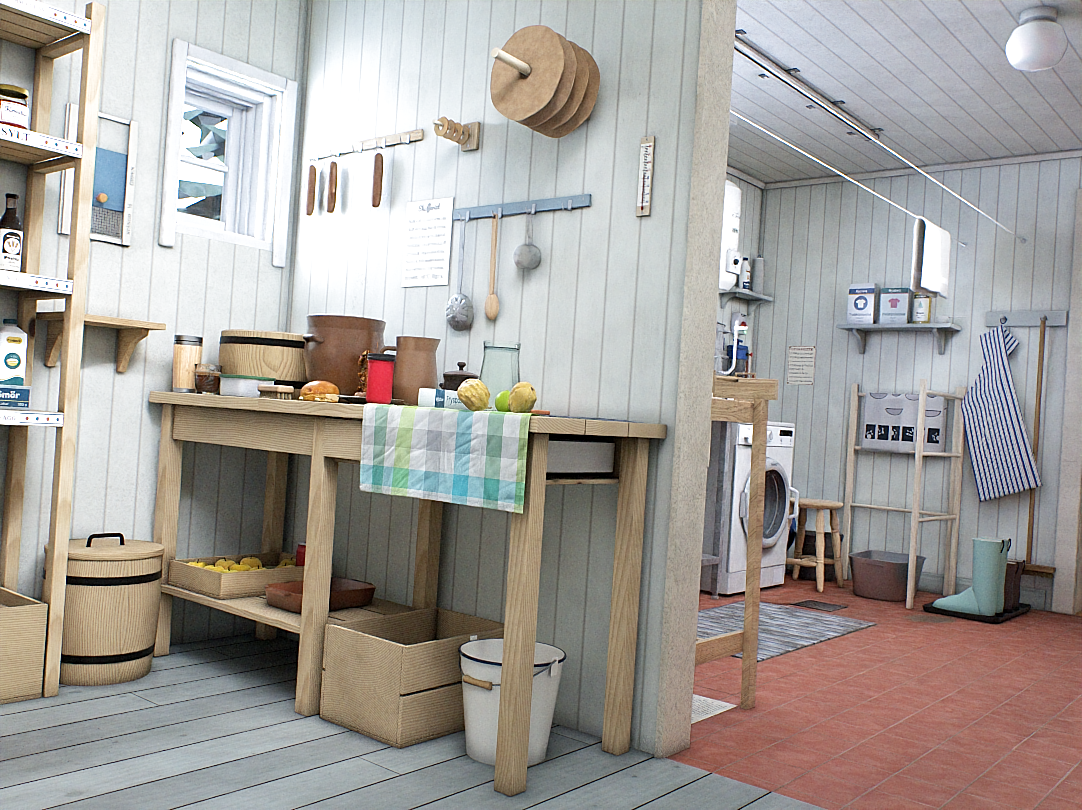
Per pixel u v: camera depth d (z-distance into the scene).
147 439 3.070
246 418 2.772
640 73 2.539
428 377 2.808
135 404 3.035
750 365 6.043
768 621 4.170
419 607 2.840
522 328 2.752
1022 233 5.115
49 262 2.819
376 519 3.096
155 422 3.087
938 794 2.269
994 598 4.562
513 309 2.776
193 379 2.998
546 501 2.668
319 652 2.549
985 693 3.222
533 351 2.722
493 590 2.773
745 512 4.754
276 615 2.677
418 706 2.376
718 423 4.797
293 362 3.028
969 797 2.263
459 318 2.863
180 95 3.080
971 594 4.606
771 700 2.970
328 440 2.508
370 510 3.116
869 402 5.526
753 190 5.973
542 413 2.537
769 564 5.039
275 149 3.388
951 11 3.467
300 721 2.490
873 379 5.574
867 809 2.149
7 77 2.711
